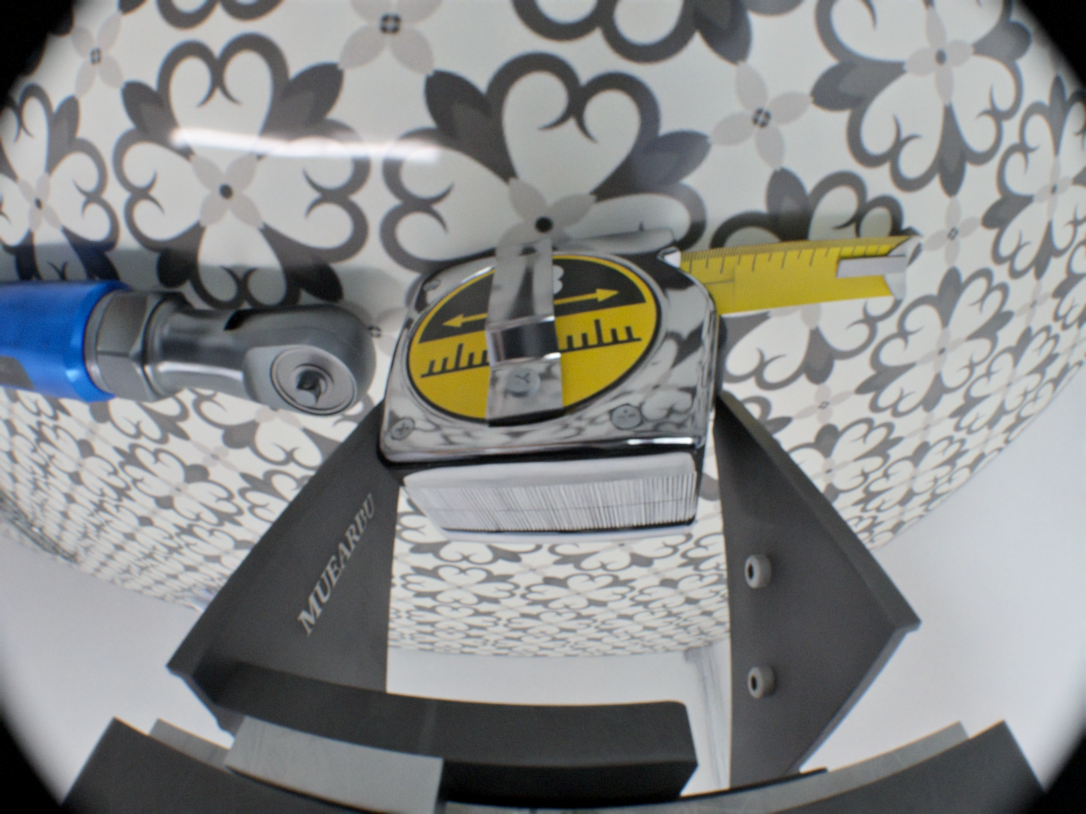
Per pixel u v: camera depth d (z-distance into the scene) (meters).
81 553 0.335
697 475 0.077
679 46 0.081
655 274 0.099
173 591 0.390
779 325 0.146
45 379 0.087
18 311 0.079
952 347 0.154
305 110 0.087
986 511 0.237
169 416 0.167
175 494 0.220
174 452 0.188
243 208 0.104
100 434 0.175
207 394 0.158
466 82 0.087
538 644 0.481
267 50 0.073
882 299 0.136
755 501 0.080
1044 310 0.133
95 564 0.358
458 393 0.086
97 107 0.067
